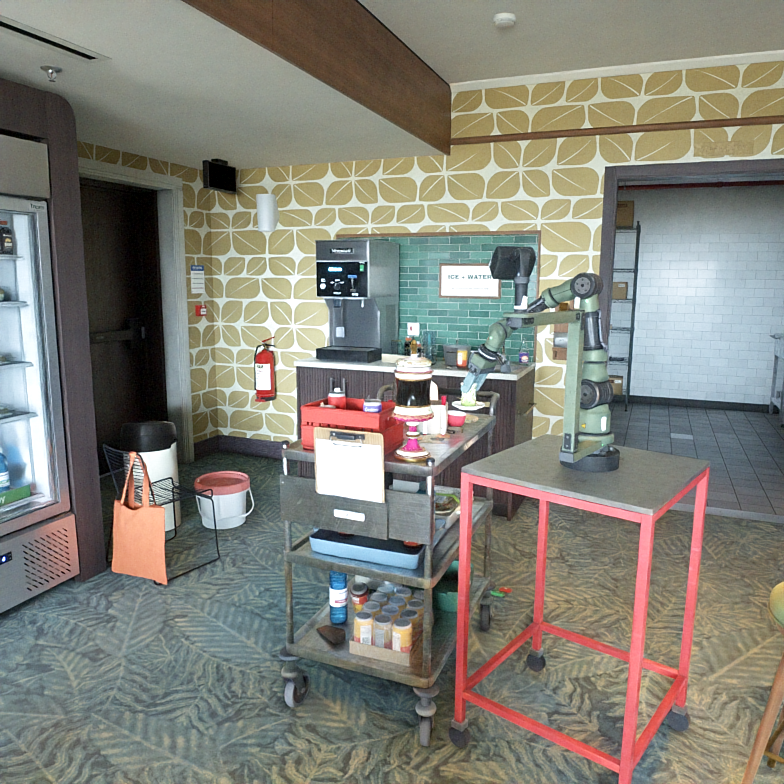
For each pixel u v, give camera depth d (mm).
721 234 7118
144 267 4896
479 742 2031
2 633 2622
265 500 4264
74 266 2910
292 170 4823
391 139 3903
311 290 4915
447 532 2266
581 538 3666
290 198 4865
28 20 2080
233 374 5311
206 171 4461
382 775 1890
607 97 3926
